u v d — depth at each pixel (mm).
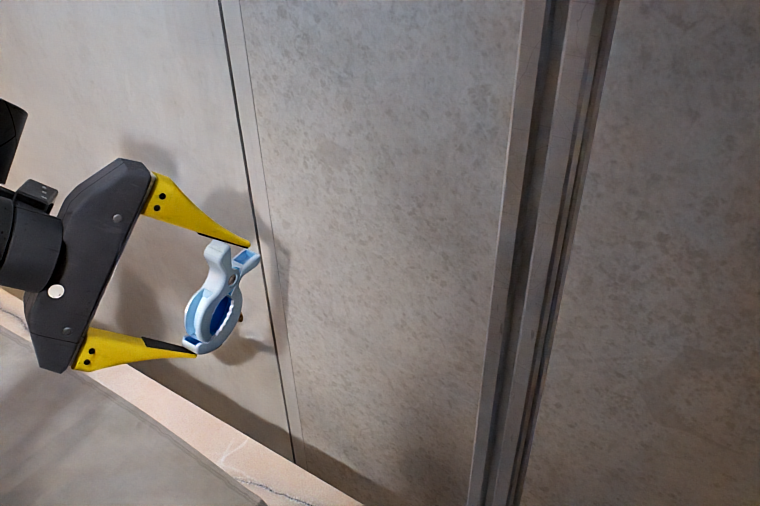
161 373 991
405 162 498
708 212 386
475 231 495
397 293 584
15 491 677
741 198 371
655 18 346
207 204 679
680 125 369
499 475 458
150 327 924
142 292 878
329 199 568
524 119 301
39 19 674
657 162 387
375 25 448
